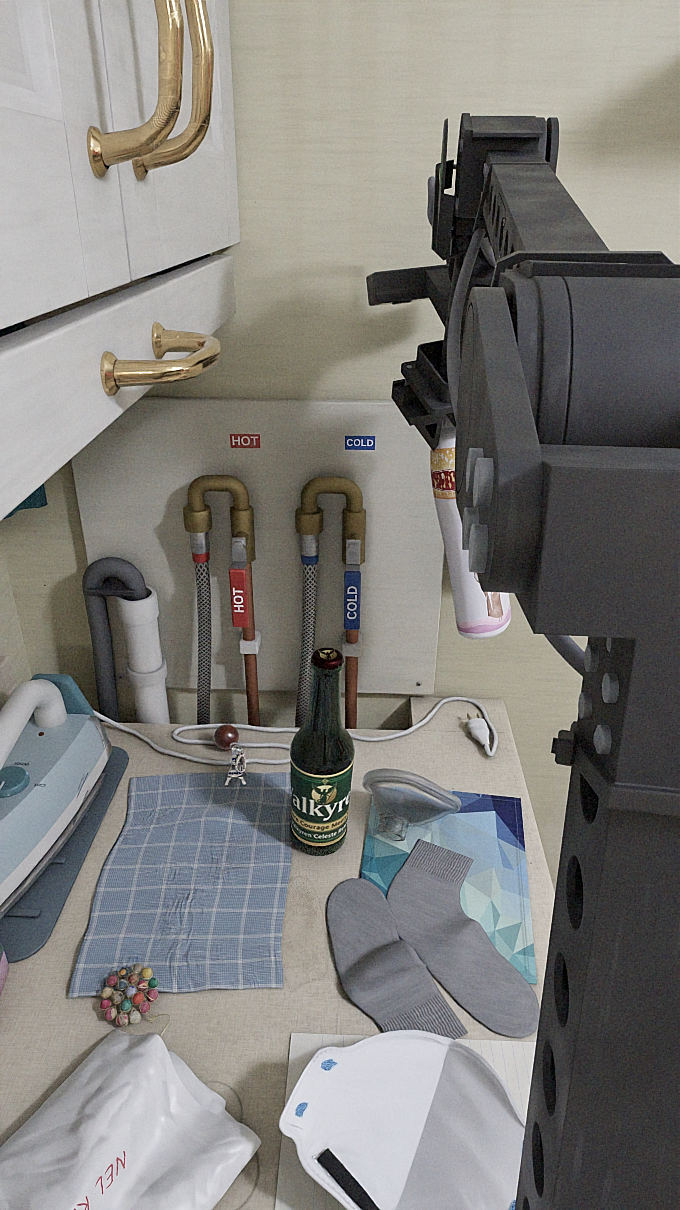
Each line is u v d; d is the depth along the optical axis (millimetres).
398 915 713
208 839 800
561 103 709
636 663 137
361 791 868
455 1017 627
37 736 826
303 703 978
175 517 905
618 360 186
